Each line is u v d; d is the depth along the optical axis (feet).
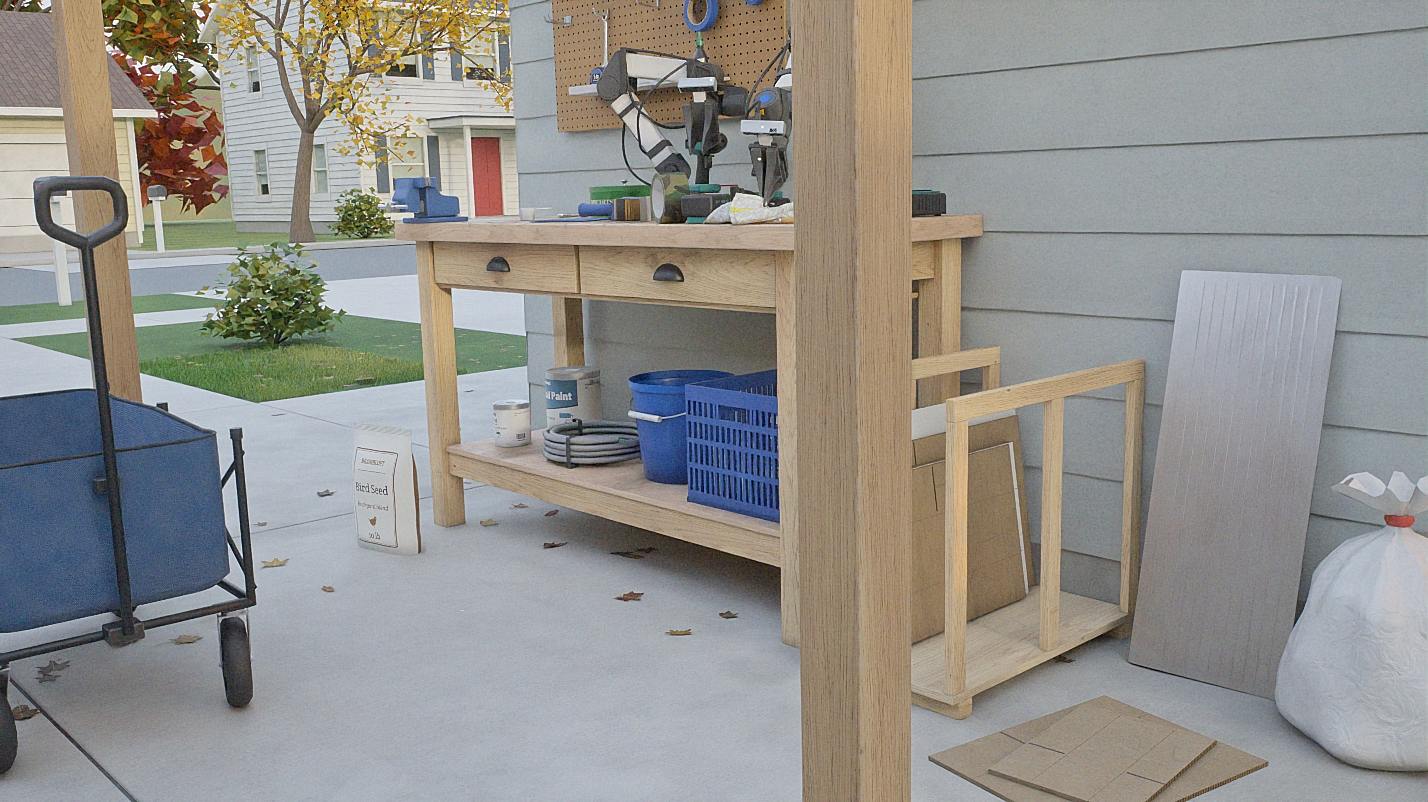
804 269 4.366
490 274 11.192
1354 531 7.822
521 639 9.199
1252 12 7.845
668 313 12.367
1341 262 7.662
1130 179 8.600
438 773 7.111
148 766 7.298
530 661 8.765
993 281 9.522
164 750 7.505
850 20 4.070
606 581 10.503
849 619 4.432
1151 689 8.001
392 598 10.213
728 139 11.418
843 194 4.190
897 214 4.299
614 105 10.406
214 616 9.891
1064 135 8.914
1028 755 7.012
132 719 7.967
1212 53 8.077
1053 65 8.923
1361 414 7.683
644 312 12.638
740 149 11.317
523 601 10.049
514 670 8.608
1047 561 8.119
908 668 4.619
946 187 9.729
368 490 11.477
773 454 9.055
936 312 9.496
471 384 21.467
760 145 8.641
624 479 10.610
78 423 9.719
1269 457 7.886
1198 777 6.763
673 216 9.175
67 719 7.994
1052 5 8.859
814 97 4.227
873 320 4.274
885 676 4.531
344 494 13.812
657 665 8.628
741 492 9.382
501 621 9.596
